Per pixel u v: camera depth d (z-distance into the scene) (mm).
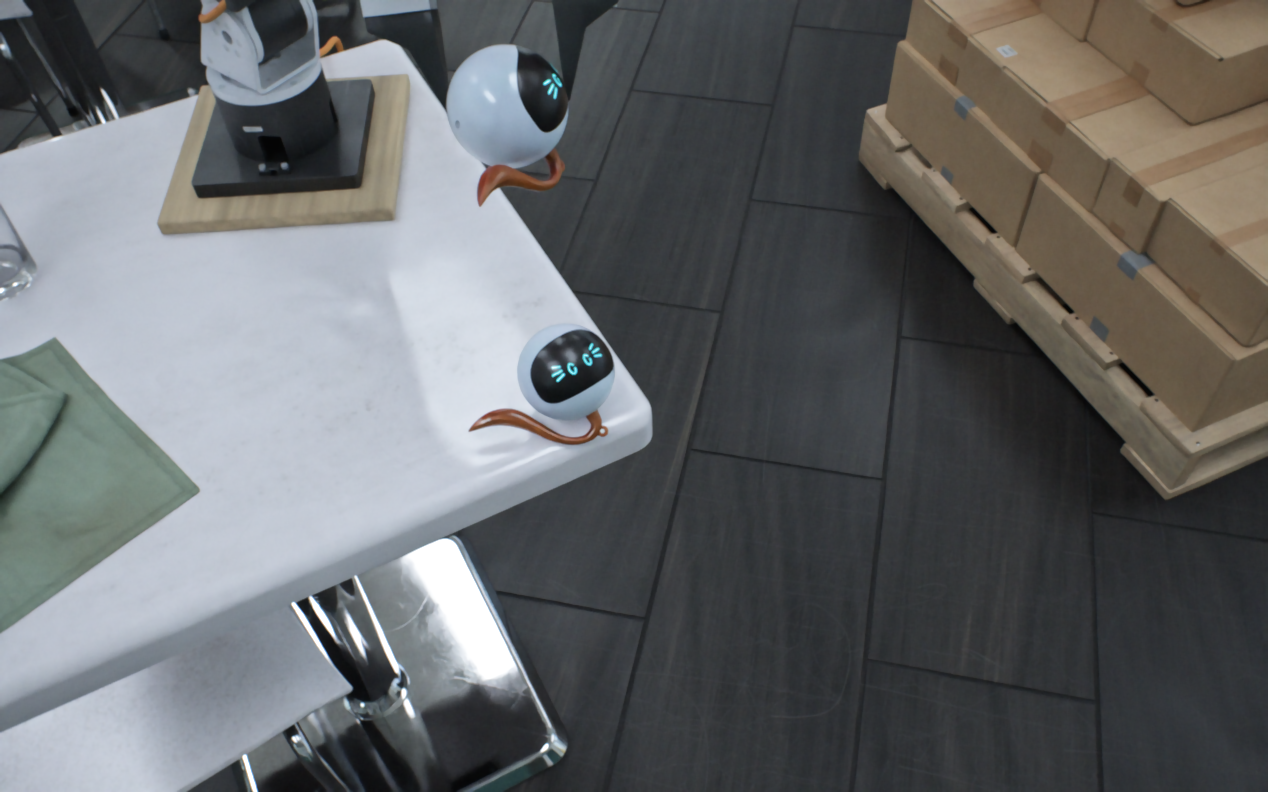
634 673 1501
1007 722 1444
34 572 736
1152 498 1660
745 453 1731
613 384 830
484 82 605
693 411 1788
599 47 2453
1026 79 1699
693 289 1965
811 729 1444
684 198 2122
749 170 2171
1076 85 1686
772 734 1441
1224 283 1465
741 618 1549
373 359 851
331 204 947
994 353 1852
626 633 1538
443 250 928
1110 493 1667
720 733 1443
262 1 865
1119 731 1432
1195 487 1663
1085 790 1385
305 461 791
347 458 791
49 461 794
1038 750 1419
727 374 1836
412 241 936
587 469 819
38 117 2337
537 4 2572
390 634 1515
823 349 1866
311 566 743
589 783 1405
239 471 786
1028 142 1729
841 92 2326
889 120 2060
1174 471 1615
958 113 1849
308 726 1433
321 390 833
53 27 1926
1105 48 1724
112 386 840
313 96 939
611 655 1517
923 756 1418
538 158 638
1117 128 1620
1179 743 1420
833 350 1864
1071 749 1419
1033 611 1545
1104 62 1723
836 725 1446
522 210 2111
